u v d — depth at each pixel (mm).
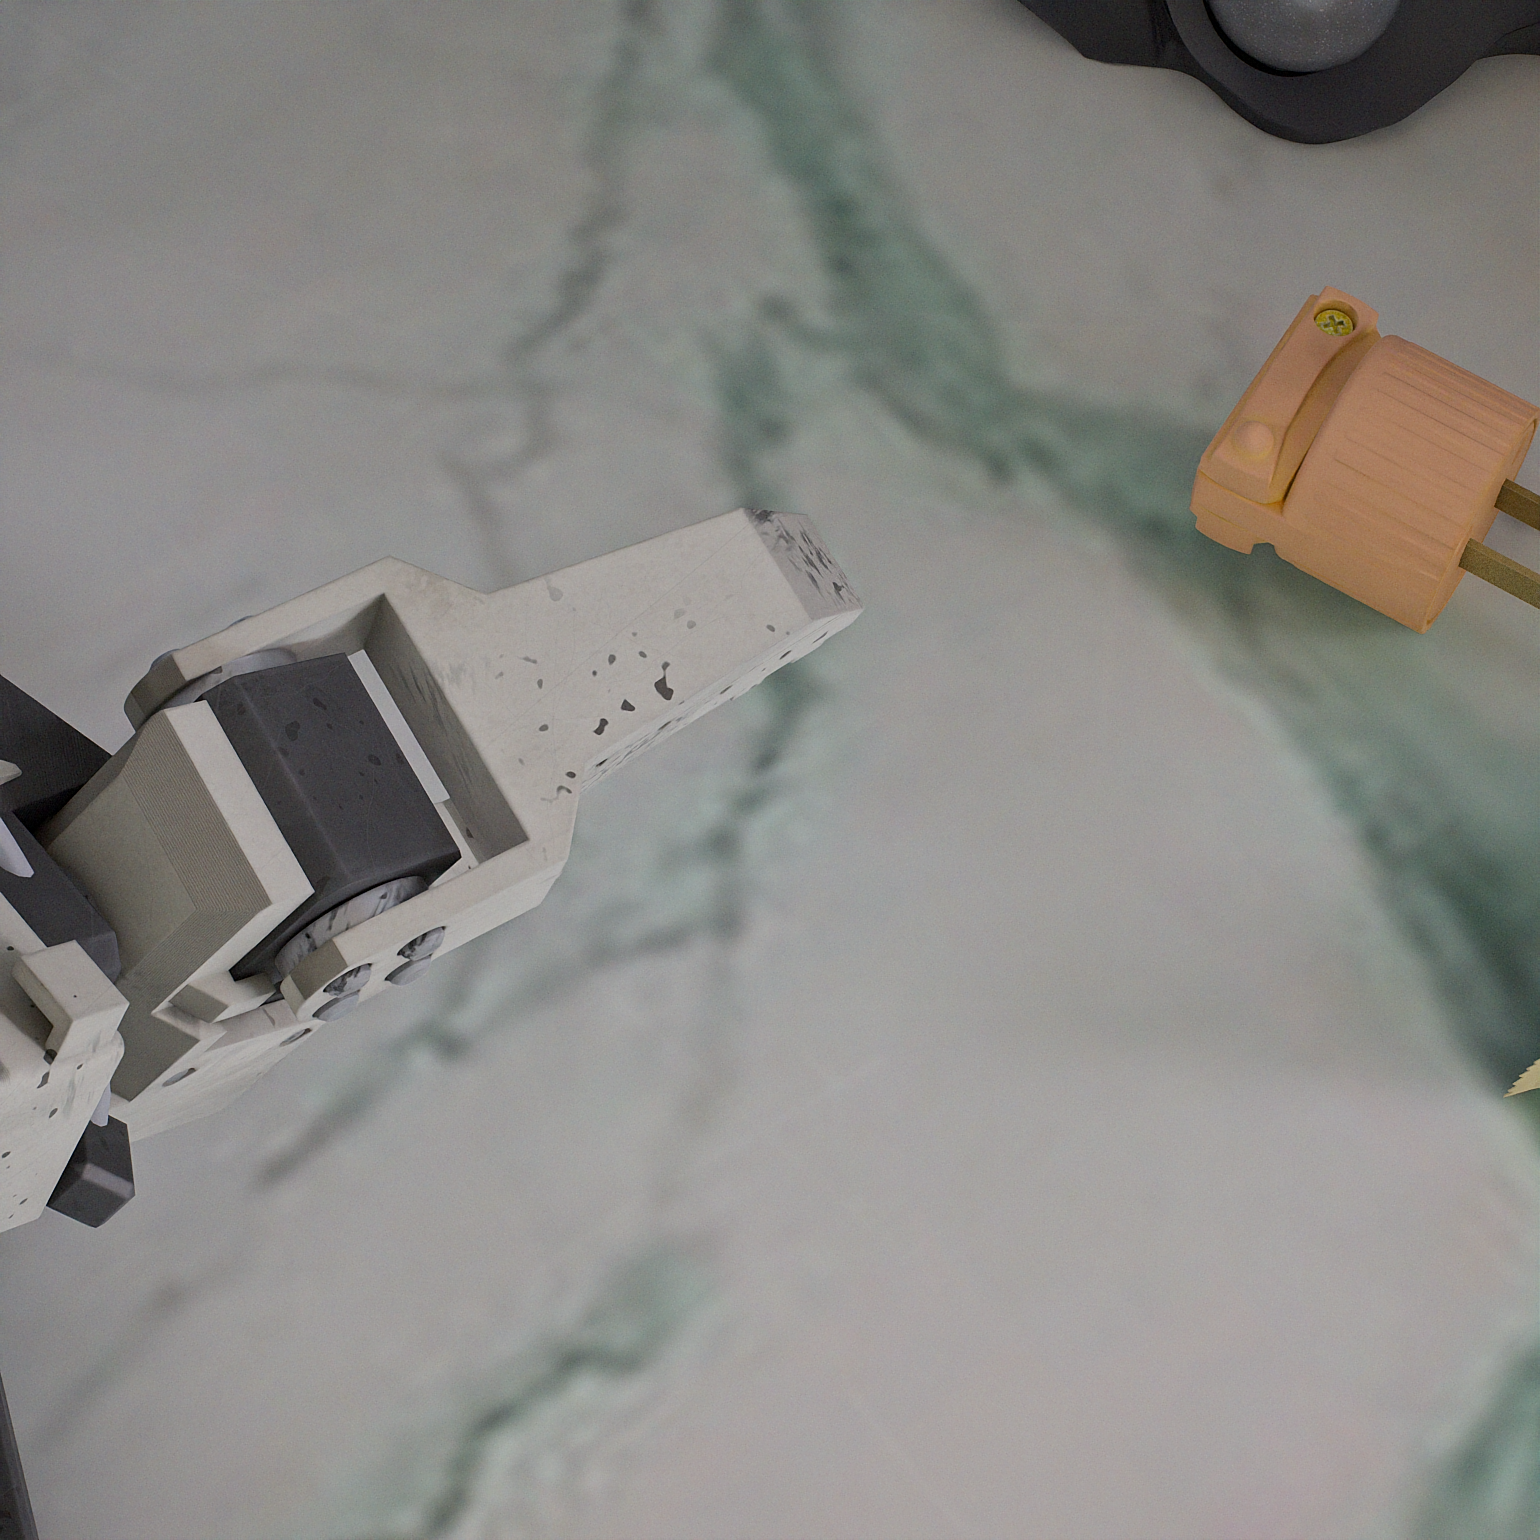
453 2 539
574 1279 431
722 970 453
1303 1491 418
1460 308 512
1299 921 459
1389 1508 417
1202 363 506
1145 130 528
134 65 531
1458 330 510
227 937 350
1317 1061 448
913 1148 441
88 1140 348
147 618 479
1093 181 523
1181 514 492
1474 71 537
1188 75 534
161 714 351
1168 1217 437
